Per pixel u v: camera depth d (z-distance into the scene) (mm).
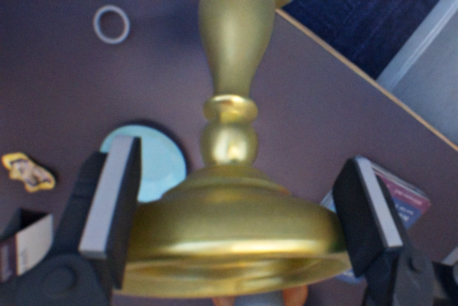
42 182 373
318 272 151
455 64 1028
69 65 337
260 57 193
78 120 363
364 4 1281
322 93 433
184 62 375
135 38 349
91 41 336
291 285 159
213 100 154
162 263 76
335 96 439
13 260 353
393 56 1393
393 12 1321
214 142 141
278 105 424
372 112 461
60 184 385
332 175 484
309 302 580
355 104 450
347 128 461
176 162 410
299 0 1216
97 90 357
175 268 141
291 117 435
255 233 85
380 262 93
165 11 348
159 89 378
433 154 515
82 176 68
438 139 506
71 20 321
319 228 101
